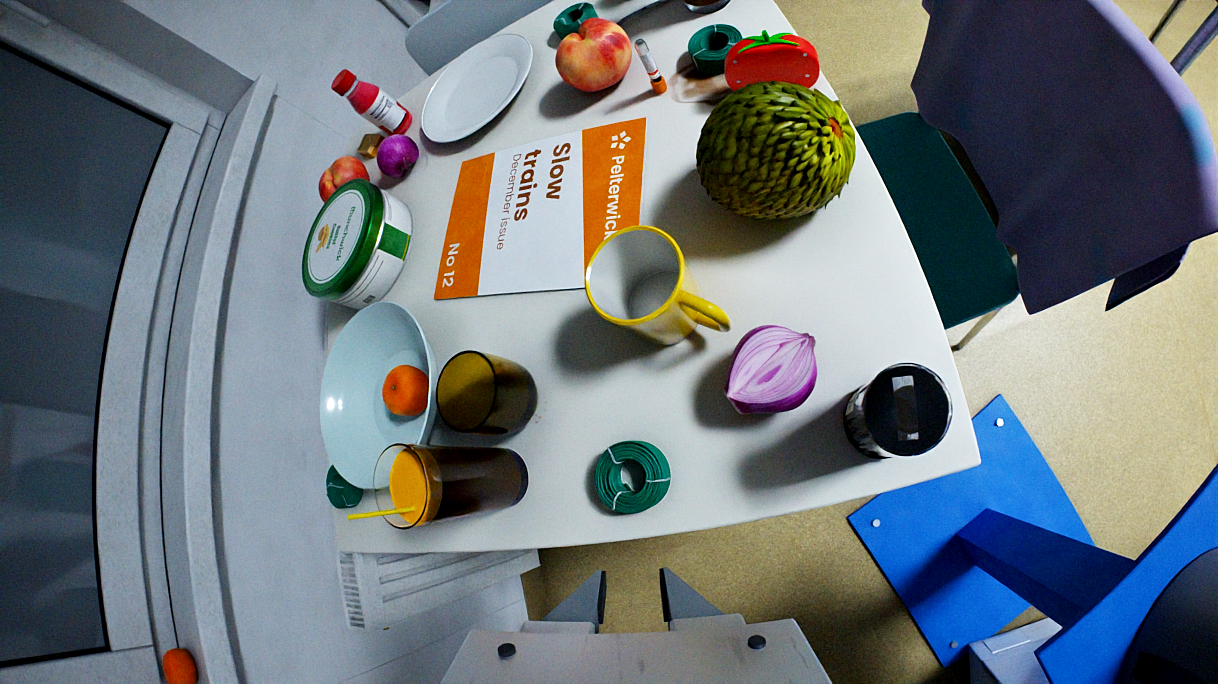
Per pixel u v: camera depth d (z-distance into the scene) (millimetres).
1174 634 160
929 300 319
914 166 592
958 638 743
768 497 346
